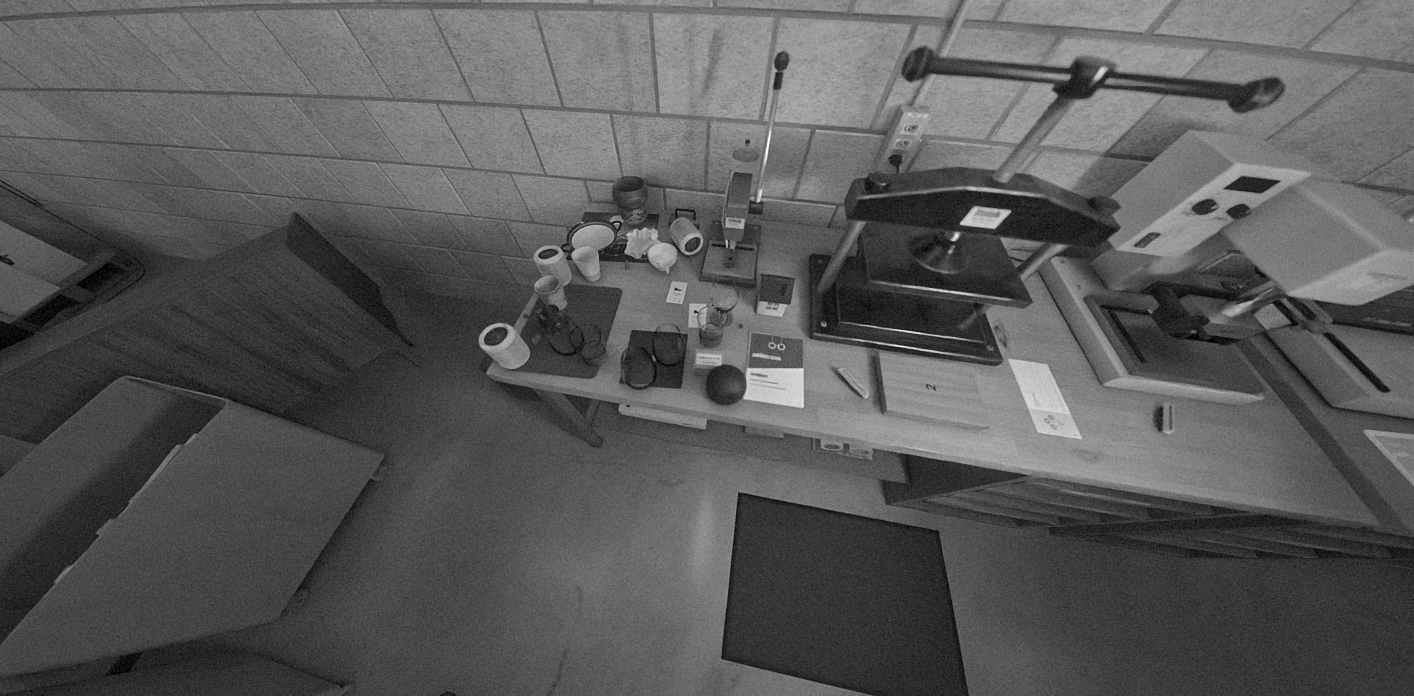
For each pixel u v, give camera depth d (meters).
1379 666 1.069
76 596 0.703
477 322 1.989
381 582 1.267
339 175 1.379
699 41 0.791
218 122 1.250
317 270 1.283
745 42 0.777
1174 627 1.158
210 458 0.900
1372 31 0.559
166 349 1.080
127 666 0.995
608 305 0.937
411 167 1.276
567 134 1.051
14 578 0.830
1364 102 0.636
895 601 1.220
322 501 1.212
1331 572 1.231
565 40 0.838
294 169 1.395
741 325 0.885
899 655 1.134
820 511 1.395
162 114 1.262
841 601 1.223
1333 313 0.779
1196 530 0.933
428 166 1.264
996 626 1.176
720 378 0.700
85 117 1.345
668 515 1.397
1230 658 1.104
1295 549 0.974
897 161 0.864
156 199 1.779
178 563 0.863
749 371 0.813
